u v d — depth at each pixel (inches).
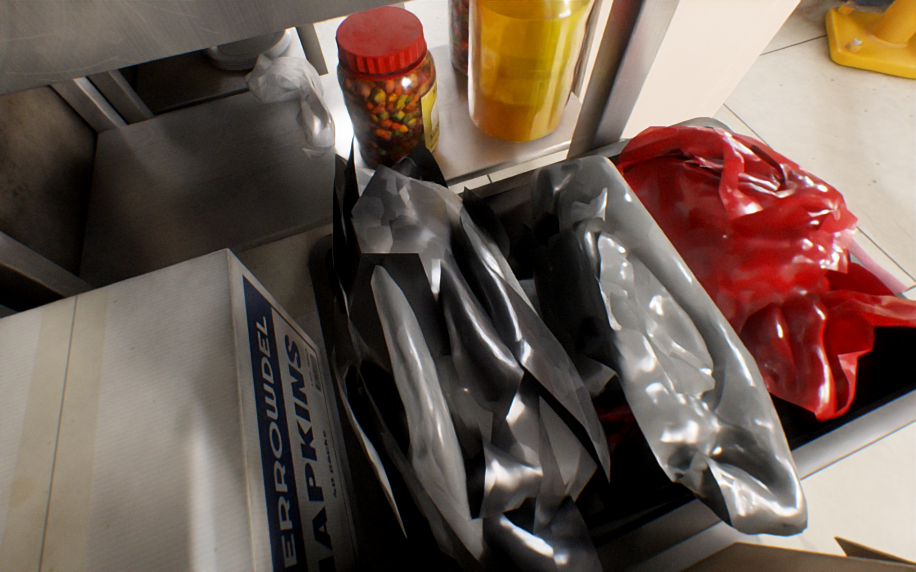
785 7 28.09
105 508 10.82
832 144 37.98
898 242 32.39
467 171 26.73
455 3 27.70
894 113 39.82
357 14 21.81
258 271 32.86
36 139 24.53
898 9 41.49
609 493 19.78
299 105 30.66
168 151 28.56
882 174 35.97
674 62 32.06
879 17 46.14
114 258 24.08
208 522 10.59
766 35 29.87
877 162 36.69
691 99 34.73
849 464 24.60
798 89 42.04
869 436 12.31
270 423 13.72
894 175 35.87
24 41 11.91
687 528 11.28
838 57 43.46
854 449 12.14
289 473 13.97
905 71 41.92
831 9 47.39
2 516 10.80
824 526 23.07
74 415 12.08
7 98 23.33
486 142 28.05
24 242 21.42
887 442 25.15
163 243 24.53
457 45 29.98
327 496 17.21
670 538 11.17
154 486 11.05
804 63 44.17
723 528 19.35
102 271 23.64
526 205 19.76
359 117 22.89
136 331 13.40
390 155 24.71
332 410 22.68
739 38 29.85
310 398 19.29
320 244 16.51
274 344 16.65
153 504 10.84
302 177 26.91
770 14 28.60
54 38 12.11
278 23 13.95
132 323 13.55
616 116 18.34
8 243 18.22
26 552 10.38
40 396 12.40
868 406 13.61
